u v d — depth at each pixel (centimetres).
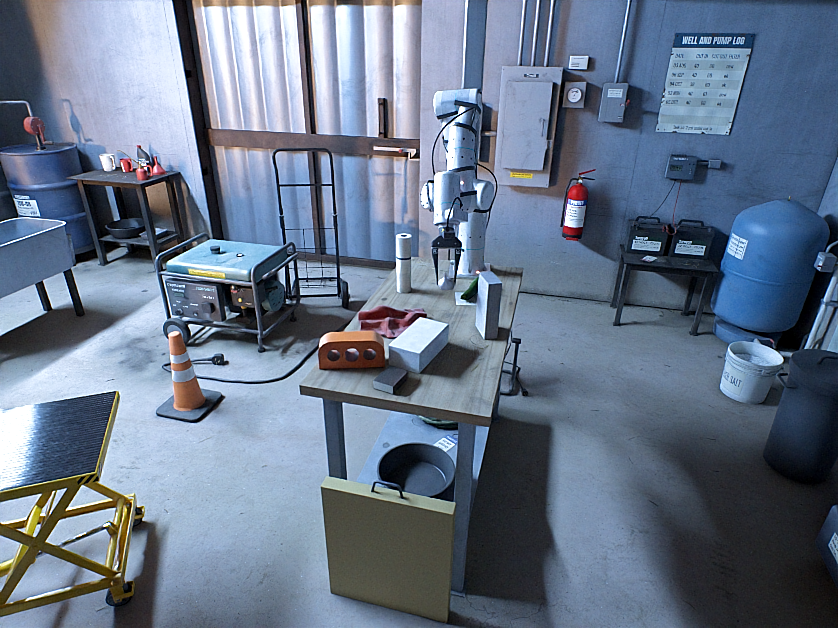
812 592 196.6
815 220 319.8
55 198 454.4
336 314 397.8
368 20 393.4
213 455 258.5
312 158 447.4
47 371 323.2
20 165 435.7
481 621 185.0
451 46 370.8
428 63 379.4
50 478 157.3
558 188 393.9
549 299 426.9
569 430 279.1
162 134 458.7
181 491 237.3
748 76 334.8
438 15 364.5
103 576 198.8
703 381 322.7
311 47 413.8
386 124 423.2
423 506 163.1
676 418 289.5
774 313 338.0
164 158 468.5
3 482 155.6
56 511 165.4
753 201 364.6
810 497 239.0
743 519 227.1
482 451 231.4
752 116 343.5
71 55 448.3
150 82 440.5
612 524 223.8
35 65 461.2
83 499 232.4
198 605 188.9
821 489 243.5
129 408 291.2
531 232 413.4
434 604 181.2
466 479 169.6
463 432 161.7
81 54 445.5
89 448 169.3
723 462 258.8
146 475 245.9
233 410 290.8
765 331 346.0
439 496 202.9
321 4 396.9
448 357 179.5
